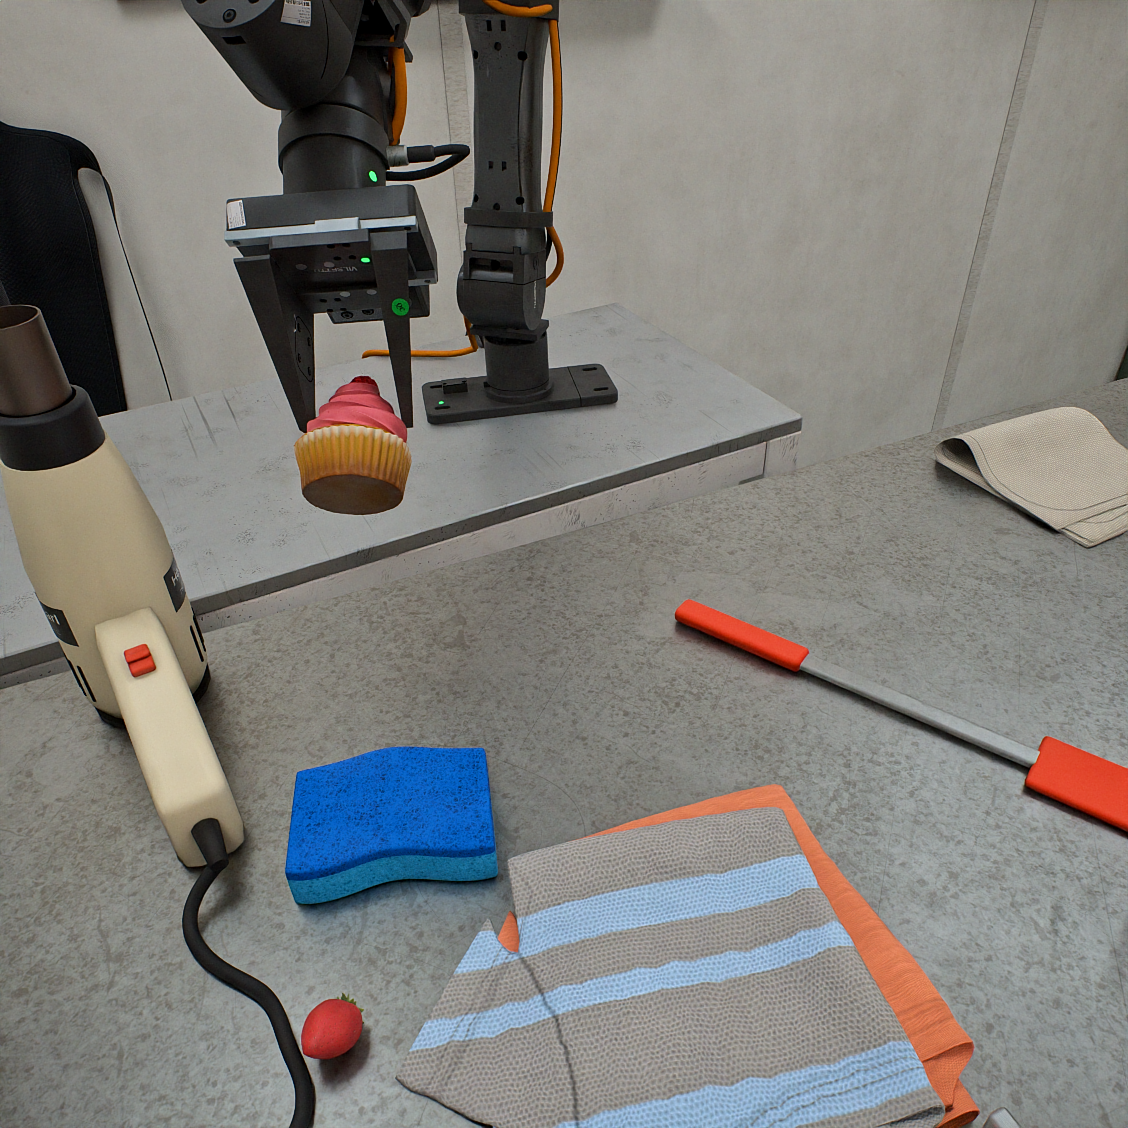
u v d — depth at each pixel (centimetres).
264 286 47.3
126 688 46.5
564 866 42.9
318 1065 37.9
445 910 43.6
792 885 41.3
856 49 167.2
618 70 151.3
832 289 195.3
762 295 188.5
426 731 53.0
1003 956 40.9
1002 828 46.5
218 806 44.6
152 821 48.3
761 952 39.5
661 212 168.7
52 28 118.2
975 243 205.2
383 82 51.5
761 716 53.2
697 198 170.2
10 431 43.0
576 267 167.6
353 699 55.2
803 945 39.0
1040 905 42.9
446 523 72.4
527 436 83.5
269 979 41.0
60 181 124.7
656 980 38.7
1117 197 216.0
